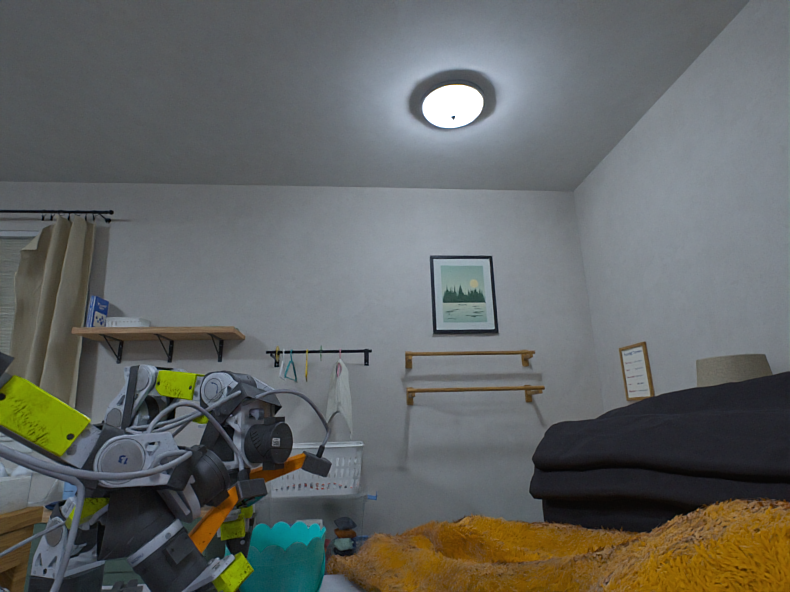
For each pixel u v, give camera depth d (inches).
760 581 17.21
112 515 17.29
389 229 117.17
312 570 32.20
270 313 108.58
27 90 81.32
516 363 110.55
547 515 41.71
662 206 87.60
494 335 111.97
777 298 63.04
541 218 121.93
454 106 84.78
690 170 79.96
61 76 78.33
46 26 68.26
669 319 85.68
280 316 108.60
